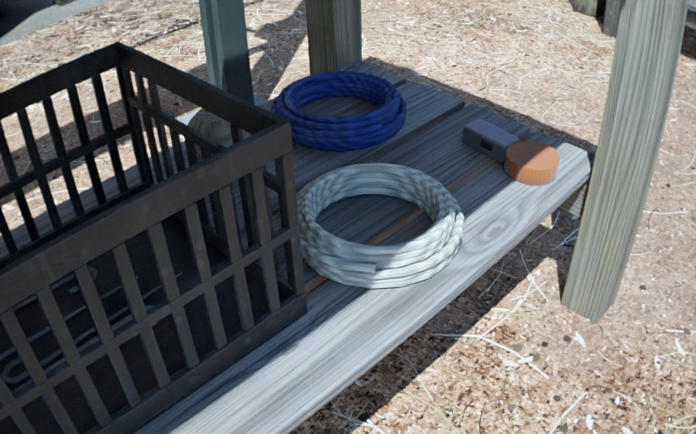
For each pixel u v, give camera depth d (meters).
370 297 0.672
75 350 0.454
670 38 0.670
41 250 0.400
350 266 0.663
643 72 0.714
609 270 0.892
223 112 0.577
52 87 0.646
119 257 0.452
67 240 0.411
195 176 0.473
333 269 0.673
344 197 0.801
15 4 2.469
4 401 0.418
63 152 0.692
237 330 0.631
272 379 0.589
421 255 0.678
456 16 2.002
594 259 0.904
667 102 0.759
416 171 0.782
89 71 0.672
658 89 0.709
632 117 0.755
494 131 0.878
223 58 1.338
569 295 0.972
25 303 0.656
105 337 0.472
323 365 0.602
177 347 0.614
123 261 0.456
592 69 1.685
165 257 0.485
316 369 0.598
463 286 0.694
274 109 0.937
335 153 0.893
